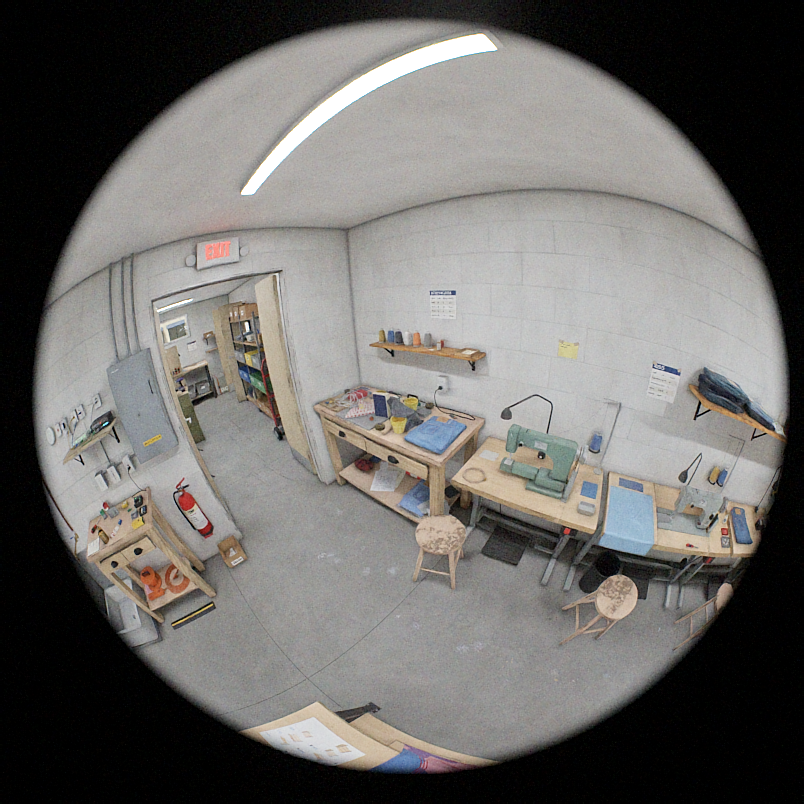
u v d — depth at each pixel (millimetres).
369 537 1864
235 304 4050
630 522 869
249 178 613
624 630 637
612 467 1256
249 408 4319
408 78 240
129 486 854
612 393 1155
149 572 765
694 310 639
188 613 798
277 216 1234
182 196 483
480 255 1384
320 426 2274
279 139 431
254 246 1382
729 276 331
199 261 1065
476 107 368
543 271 1188
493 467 1497
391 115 435
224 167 462
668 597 609
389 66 168
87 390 540
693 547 486
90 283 379
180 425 1236
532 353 1417
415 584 1450
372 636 1064
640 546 734
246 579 1327
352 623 1147
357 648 970
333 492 2366
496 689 613
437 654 931
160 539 802
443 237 1478
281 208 1118
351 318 2289
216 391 5303
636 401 1059
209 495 1452
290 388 2195
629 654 408
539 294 1258
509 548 1546
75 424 428
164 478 1128
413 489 2116
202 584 1010
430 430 1627
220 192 638
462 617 1172
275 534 1815
